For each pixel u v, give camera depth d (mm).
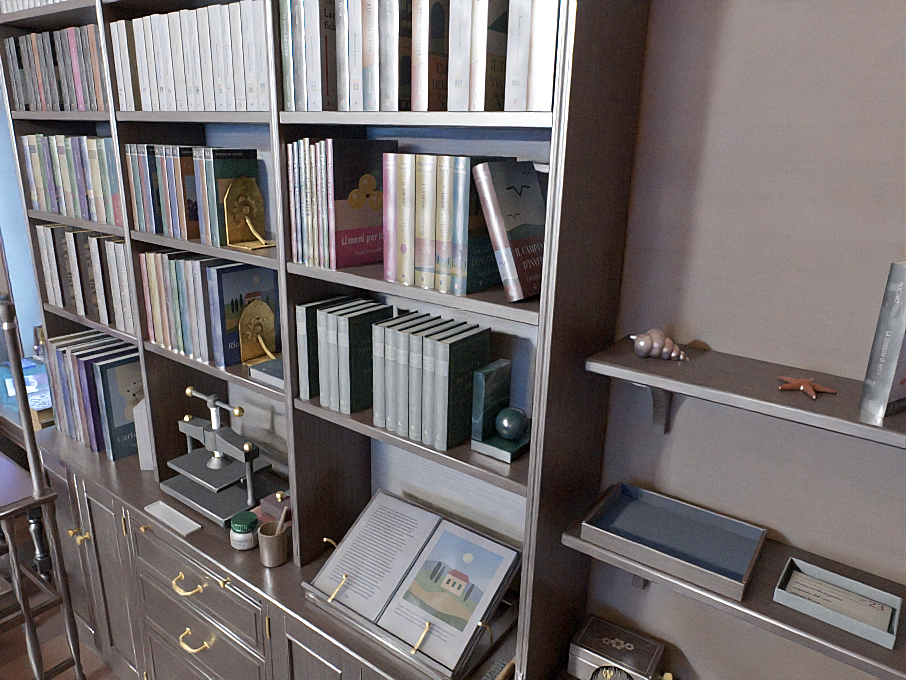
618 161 1000
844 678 1043
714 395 885
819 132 896
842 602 905
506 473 1062
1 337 2822
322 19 1090
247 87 1228
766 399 850
